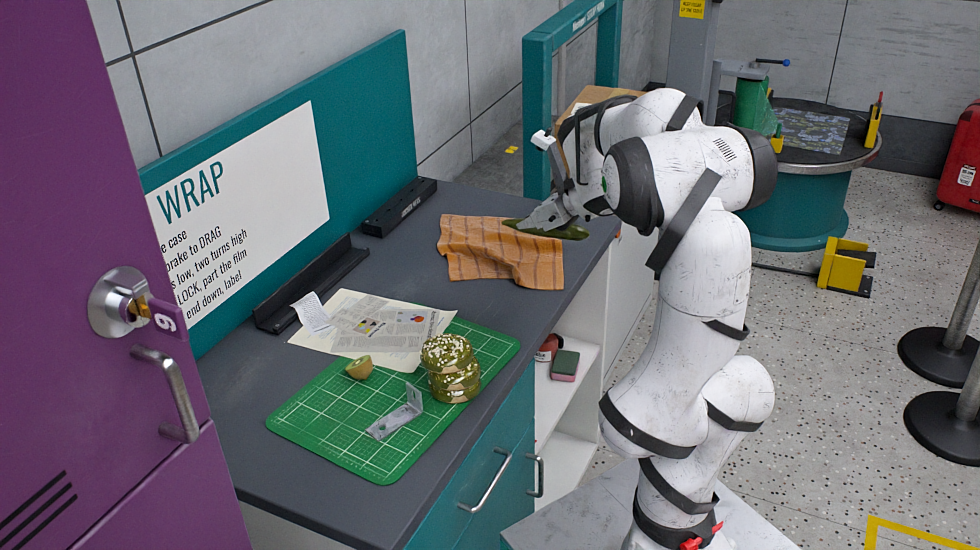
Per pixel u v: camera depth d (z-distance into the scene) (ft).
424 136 7.651
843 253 10.838
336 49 6.117
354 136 6.365
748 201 3.250
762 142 3.205
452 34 7.703
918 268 11.258
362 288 5.952
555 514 4.509
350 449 4.582
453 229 6.604
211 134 4.966
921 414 8.685
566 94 10.952
